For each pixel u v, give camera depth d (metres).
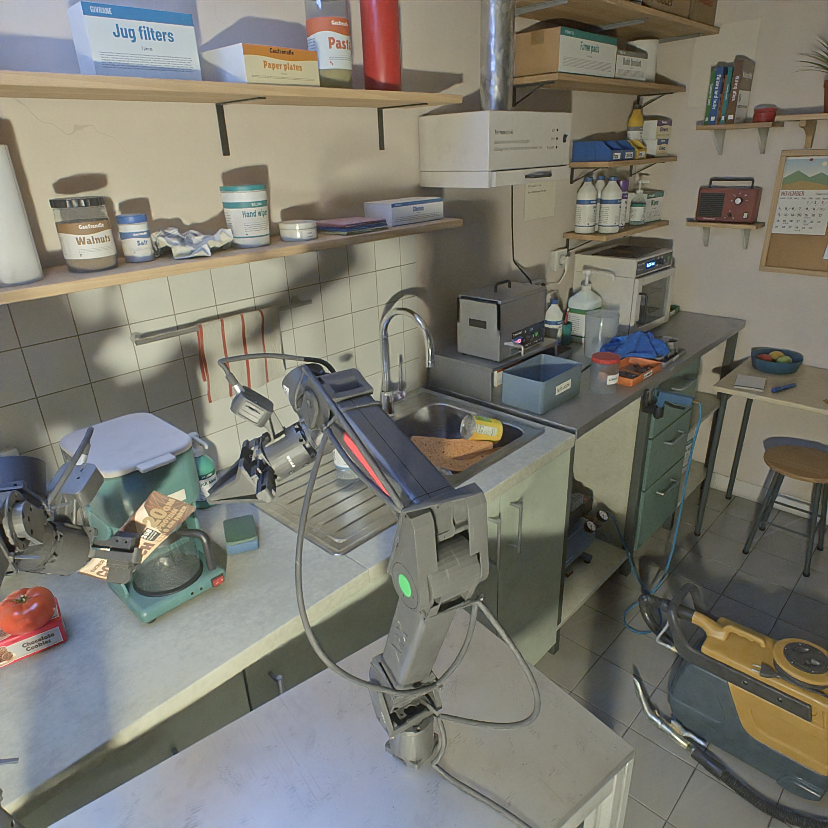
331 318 1.766
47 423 1.278
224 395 1.507
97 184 1.240
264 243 1.373
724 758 1.774
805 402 2.290
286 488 1.524
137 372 1.390
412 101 1.527
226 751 0.826
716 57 2.544
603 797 0.796
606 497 2.513
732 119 2.436
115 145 1.246
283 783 0.782
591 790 0.760
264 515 1.406
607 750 0.809
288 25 1.452
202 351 1.434
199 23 1.304
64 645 1.049
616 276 2.489
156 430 1.104
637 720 1.900
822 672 1.570
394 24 1.485
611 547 2.504
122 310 1.331
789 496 2.892
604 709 1.941
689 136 2.709
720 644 1.732
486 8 1.740
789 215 2.532
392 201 1.685
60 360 1.265
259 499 0.727
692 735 1.790
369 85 1.534
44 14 1.106
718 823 1.606
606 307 2.563
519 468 1.570
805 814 1.620
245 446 0.808
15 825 0.488
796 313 2.640
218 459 1.608
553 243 2.547
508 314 1.930
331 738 0.839
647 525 2.514
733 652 1.703
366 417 0.677
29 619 0.987
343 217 1.716
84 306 1.273
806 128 2.330
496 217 2.222
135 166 1.284
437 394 2.062
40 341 1.229
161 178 1.329
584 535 2.354
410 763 0.794
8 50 1.082
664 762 1.769
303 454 0.779
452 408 1.959
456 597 0.637
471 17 1.878
